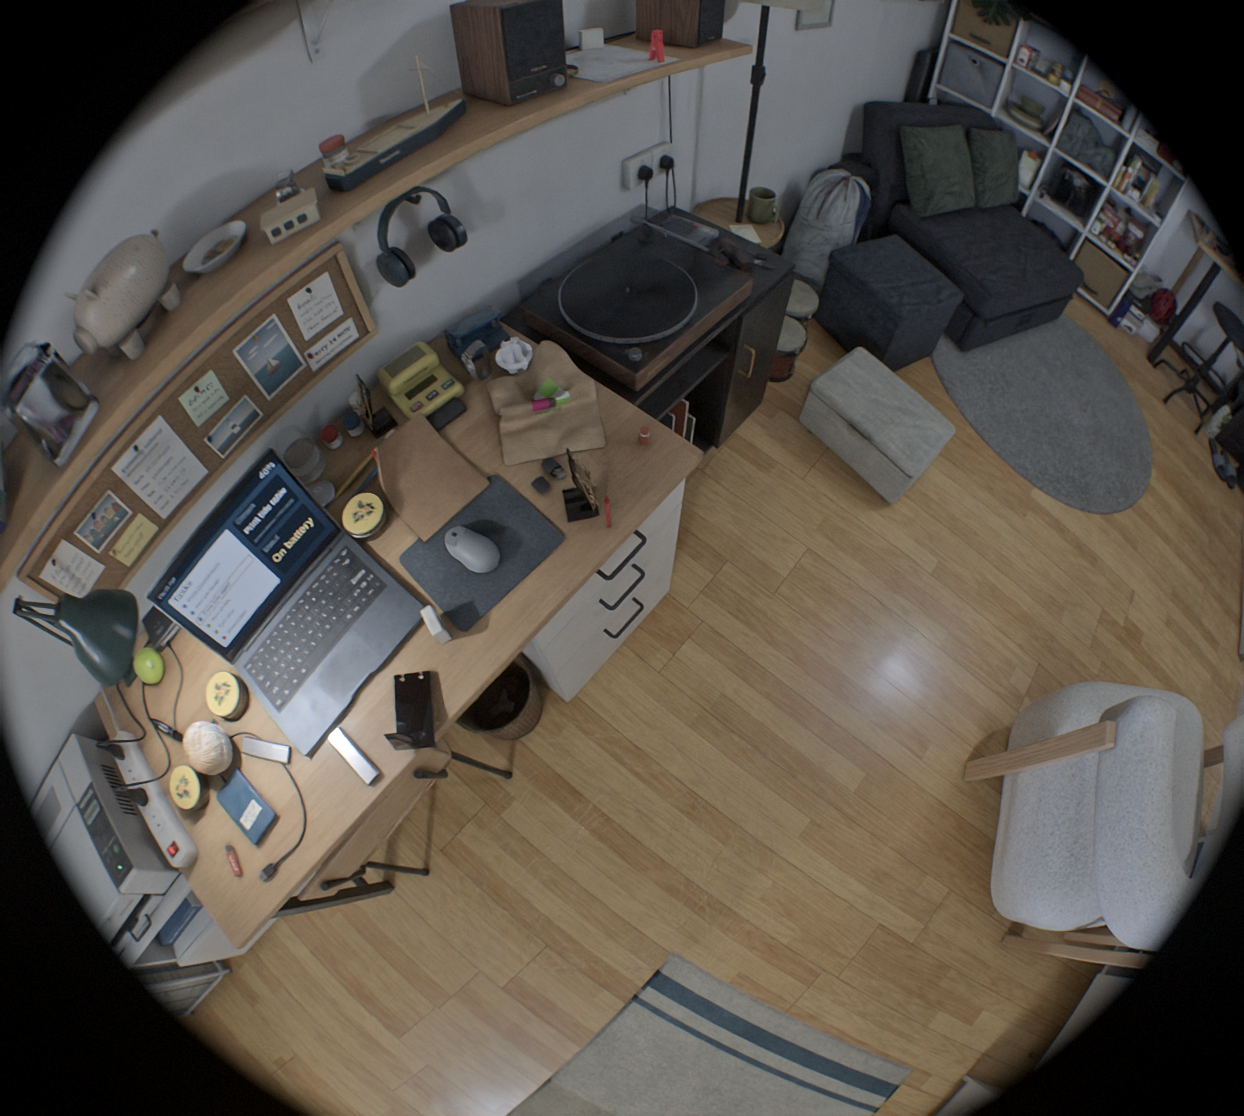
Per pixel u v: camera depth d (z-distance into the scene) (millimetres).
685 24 798
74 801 655
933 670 1581
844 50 1530
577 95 712
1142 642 1583
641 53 820
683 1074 1075
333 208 584
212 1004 1035
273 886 678
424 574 911
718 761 1486
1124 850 720
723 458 1889
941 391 2045
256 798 728
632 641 1631
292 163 638
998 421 1981
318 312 867
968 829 1365
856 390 1693
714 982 1209
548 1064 1090
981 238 1977
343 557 911
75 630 445
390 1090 997
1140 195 1761
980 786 1419
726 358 1454
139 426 667
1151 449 1968
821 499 1827
